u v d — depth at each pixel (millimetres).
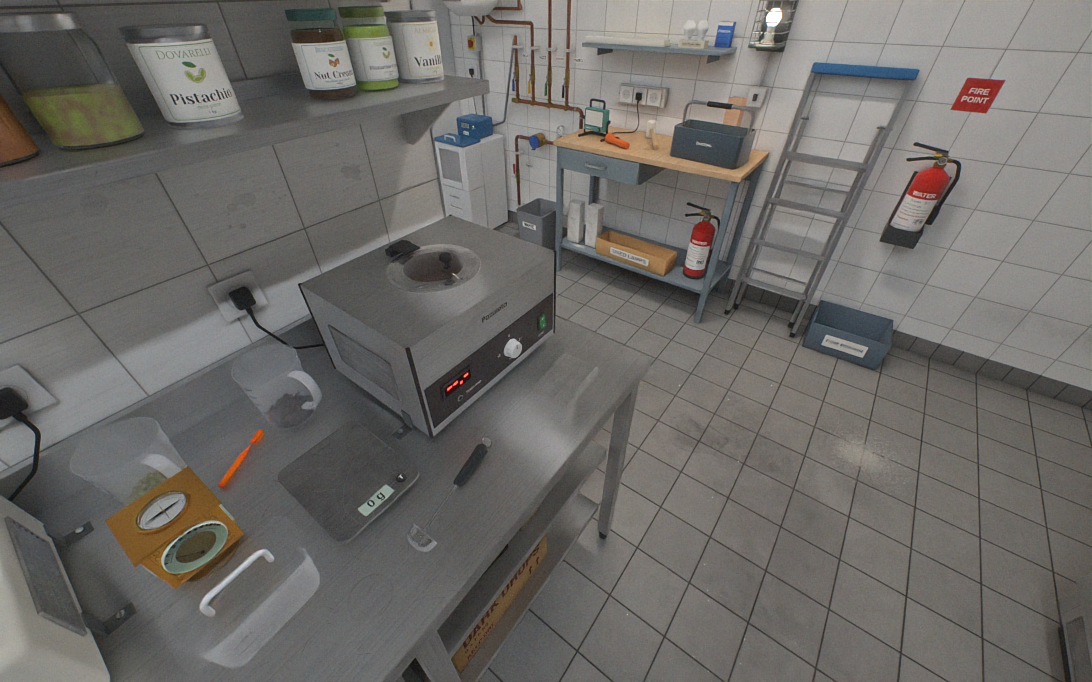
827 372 2287
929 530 1625
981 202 1931
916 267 2197
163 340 825
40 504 756
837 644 1349
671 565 1538
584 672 1302
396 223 1148
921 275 2201
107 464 814
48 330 694
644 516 1681
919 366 2314
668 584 1490
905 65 1857
